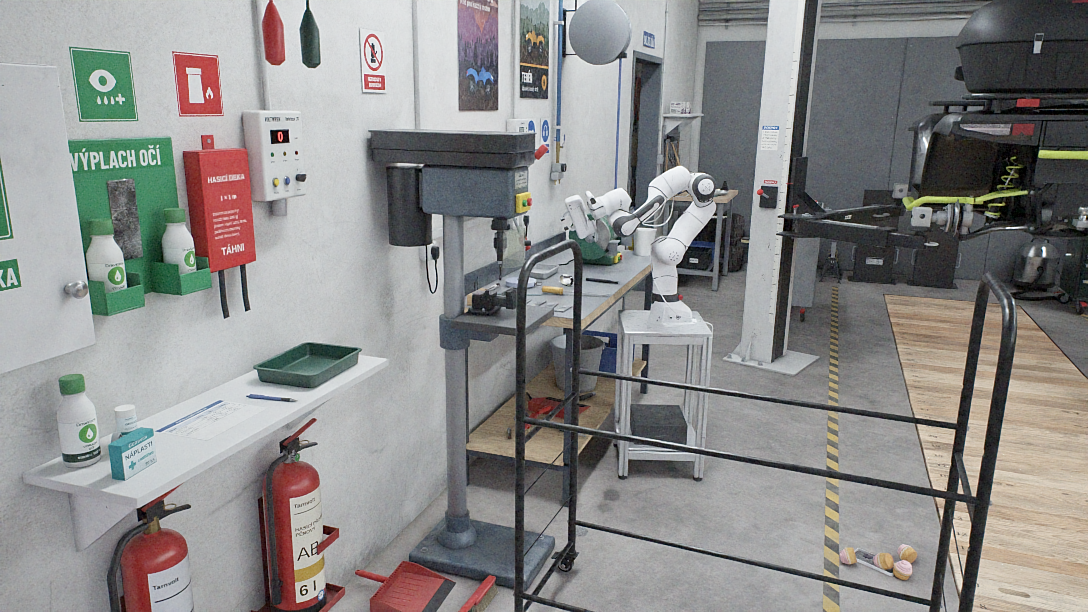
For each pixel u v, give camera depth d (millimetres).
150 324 1883
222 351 2117
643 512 3353
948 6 7511
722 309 6736
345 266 2620
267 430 1860
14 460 1600
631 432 3801
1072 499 3547
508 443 3514
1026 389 4922
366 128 2659
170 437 1791
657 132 6972
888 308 6855
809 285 6266
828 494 3536
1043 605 2790
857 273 7890
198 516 2097
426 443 3313
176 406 1971
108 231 1665
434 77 3069
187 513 2059
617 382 3892
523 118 3982
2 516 1590
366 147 2670
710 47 8379
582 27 4296
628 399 3542
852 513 3378
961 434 2281
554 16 4260
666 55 7052
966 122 3842
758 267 5197
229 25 2029
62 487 1584
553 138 4437
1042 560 3066
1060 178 3763
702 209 3482
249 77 2114
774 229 5081
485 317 2694
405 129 2756
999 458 3943
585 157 5049
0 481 1578
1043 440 4169
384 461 2995
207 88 1978
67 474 1613
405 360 3070
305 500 2247
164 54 1847
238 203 2048
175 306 1949
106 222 1659
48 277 1421
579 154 4923
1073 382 5061
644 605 2733
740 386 4883
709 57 8405
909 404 4633
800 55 4793
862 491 3573
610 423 4284
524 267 2207
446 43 3135
